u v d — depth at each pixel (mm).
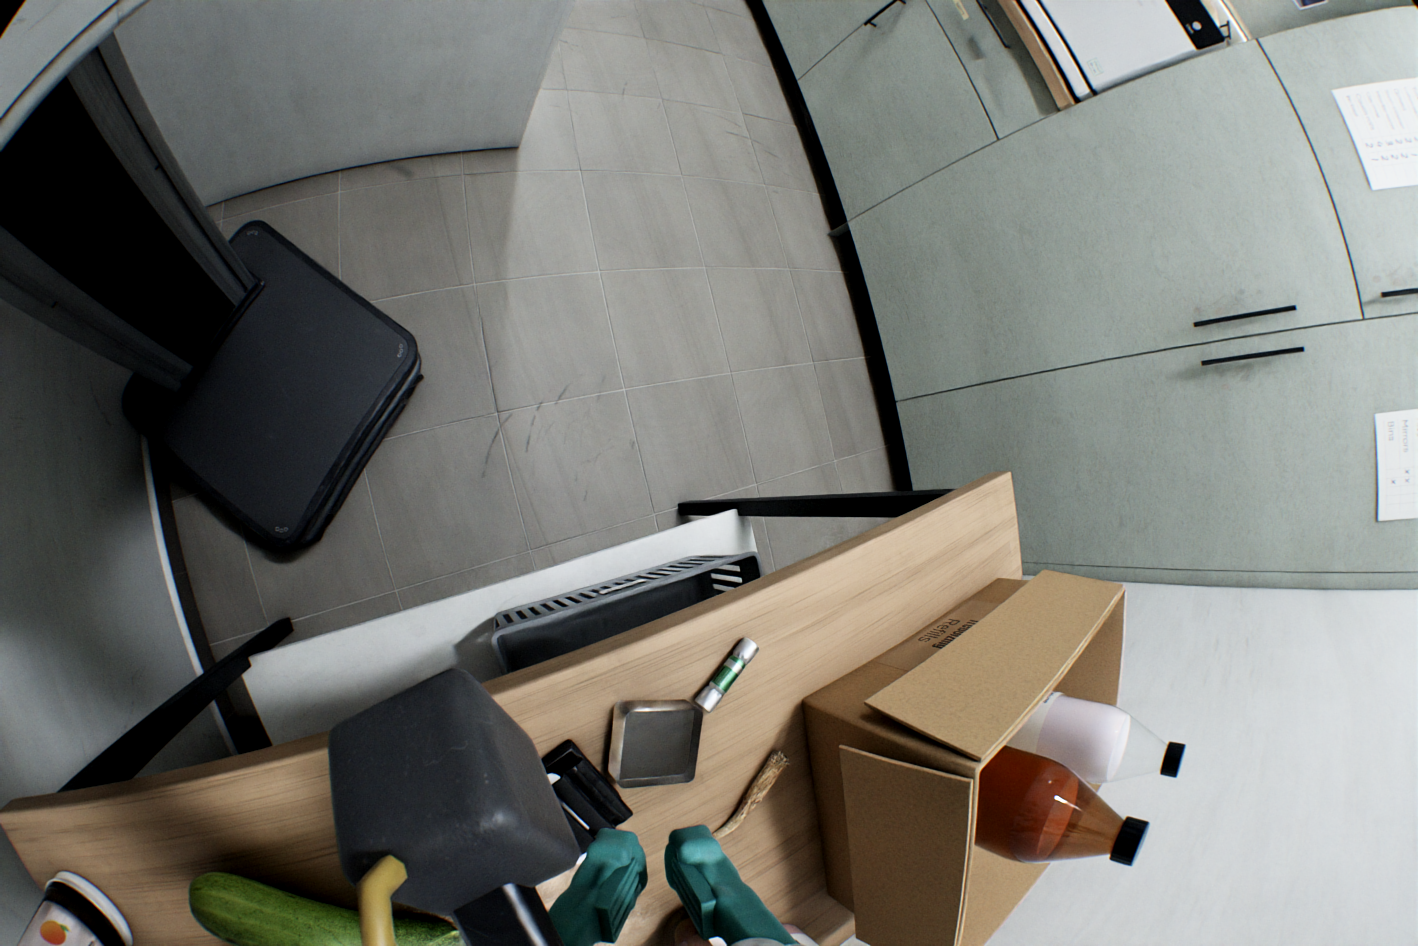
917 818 240
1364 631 335
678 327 1199
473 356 947
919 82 1004
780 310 1369
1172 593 802
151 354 349
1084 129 720
